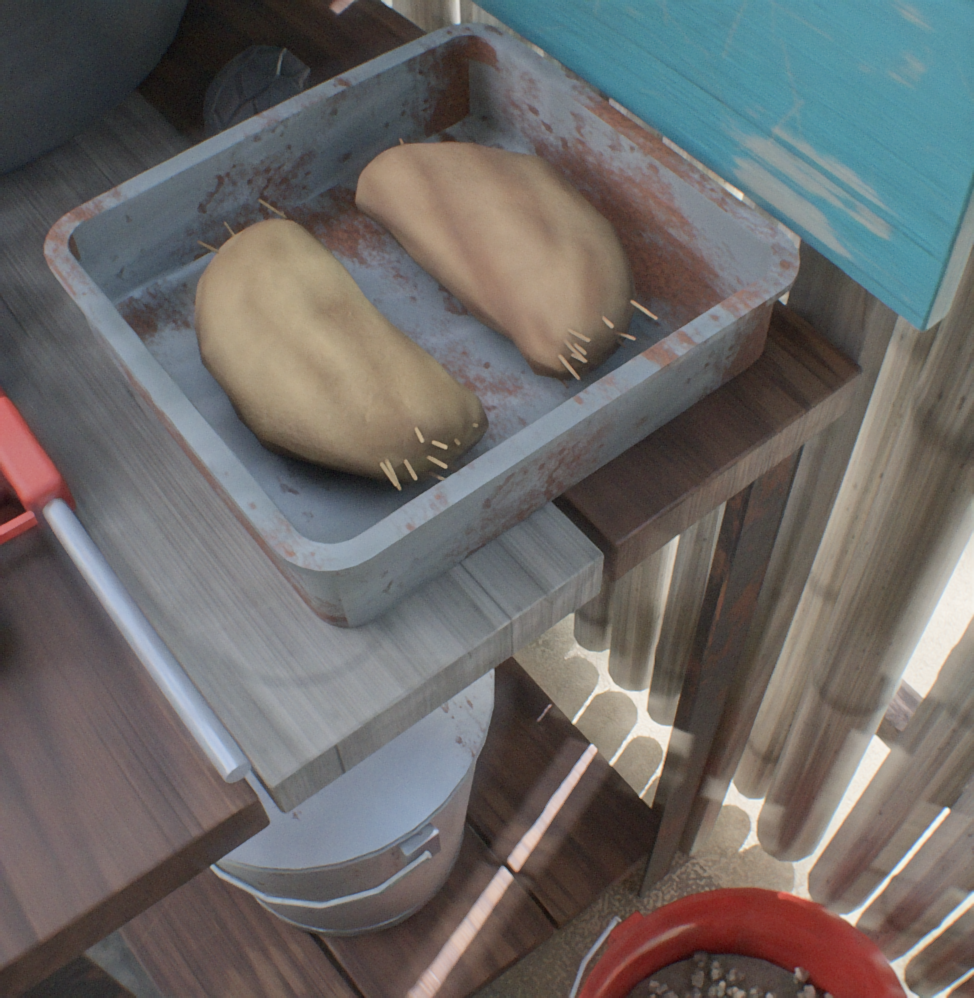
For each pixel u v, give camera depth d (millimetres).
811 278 475
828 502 574
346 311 427
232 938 841
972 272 458
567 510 435
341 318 425
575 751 916
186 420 389
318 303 429
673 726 775
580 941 928
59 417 456
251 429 422
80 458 445
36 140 531
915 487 550
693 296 476
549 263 437
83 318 484
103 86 543
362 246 497
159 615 408
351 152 508
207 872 868
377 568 379
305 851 644
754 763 908
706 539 763
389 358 413
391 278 486
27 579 416
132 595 413
